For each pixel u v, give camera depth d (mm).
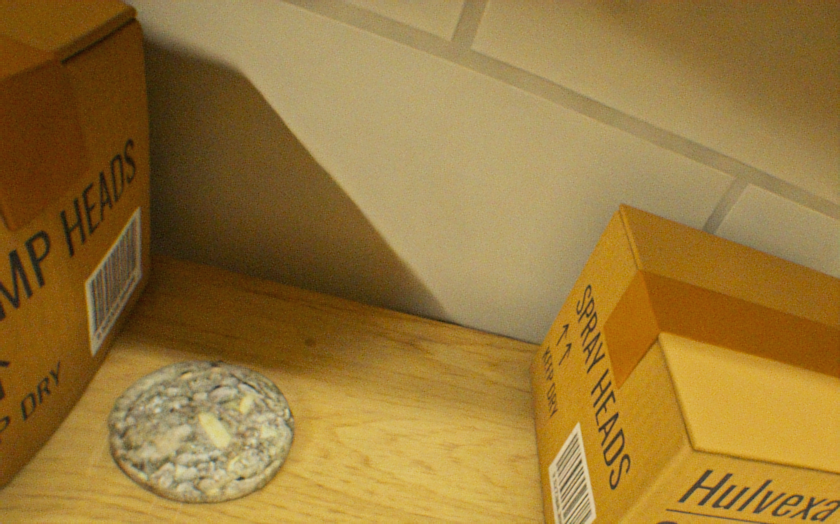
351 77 338
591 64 354
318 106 346
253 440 310
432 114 360
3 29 222
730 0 338
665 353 290
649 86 368
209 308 370
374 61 334
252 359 361
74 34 237
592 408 347
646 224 370
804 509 310
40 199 225
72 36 236
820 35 359
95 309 288
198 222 383
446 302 460
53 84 222
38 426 269
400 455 363
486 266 442
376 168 379
